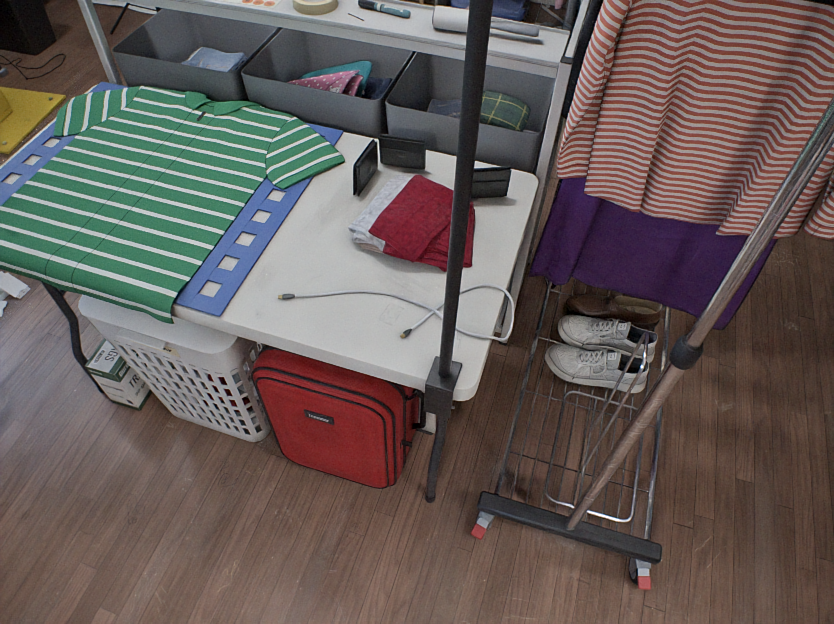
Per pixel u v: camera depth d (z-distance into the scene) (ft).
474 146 2.152
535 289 7.018
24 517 5.217
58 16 10.904
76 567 4.975
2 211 4.124
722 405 6.120
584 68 3.165
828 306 6.978
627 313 6.047
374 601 4.902
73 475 5.479
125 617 4.752
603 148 3.602
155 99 4.970
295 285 3.808
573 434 5.886
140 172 4.395
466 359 3.498
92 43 10.278
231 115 4.844
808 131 3.117
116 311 4.407
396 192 4.119
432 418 5.642
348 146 4.689
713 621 4.844
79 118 4.804
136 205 4.176
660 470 5.670
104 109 4.887
